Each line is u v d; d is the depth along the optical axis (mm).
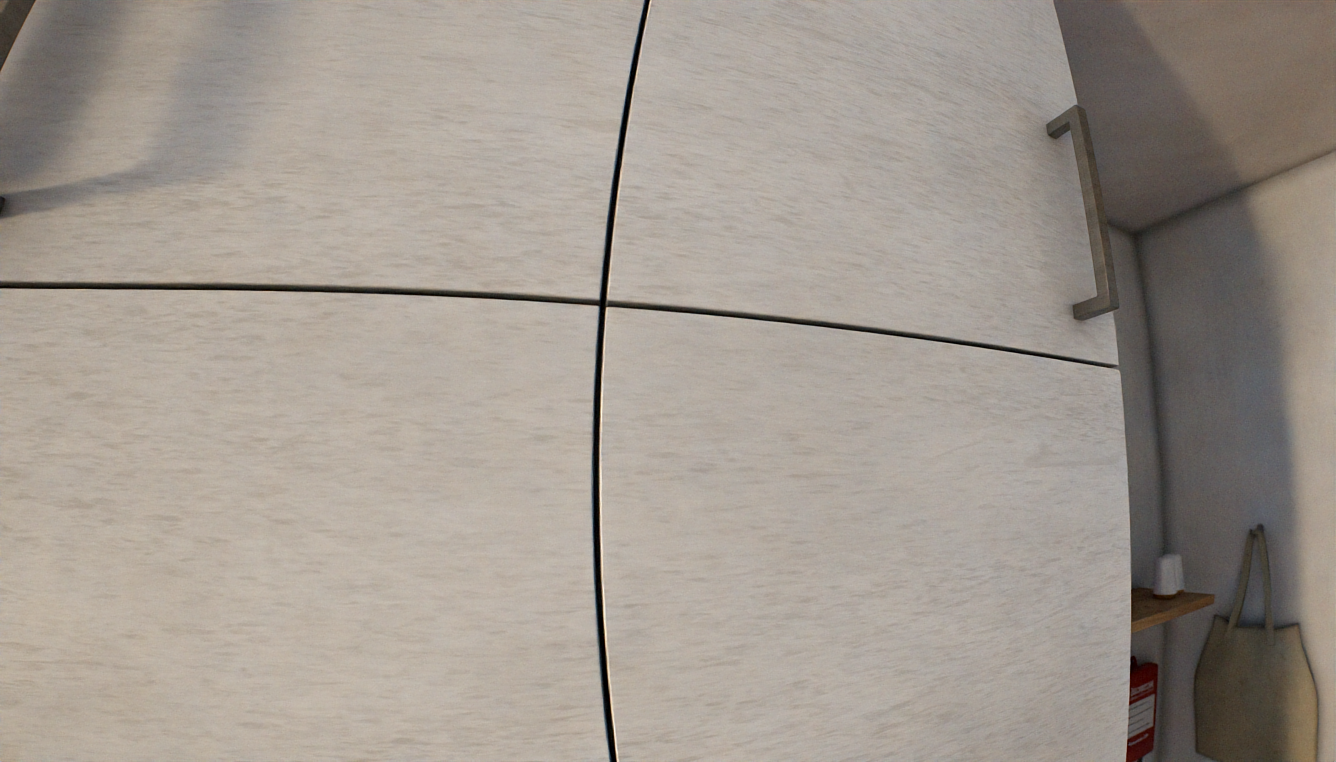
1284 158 1084
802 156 333
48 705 113
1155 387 1531
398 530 213
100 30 129
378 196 215
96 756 121
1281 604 1168
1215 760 1267
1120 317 1486
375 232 214
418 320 224
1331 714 1016
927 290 367
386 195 217
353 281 209
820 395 323
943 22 410
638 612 263
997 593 370
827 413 324
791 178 327
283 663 177
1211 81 870
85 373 137
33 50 111
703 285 296
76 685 122
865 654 320
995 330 392
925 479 351
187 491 162
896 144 369
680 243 291
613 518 263
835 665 310
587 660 248
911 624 336
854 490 327
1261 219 1213
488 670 225
